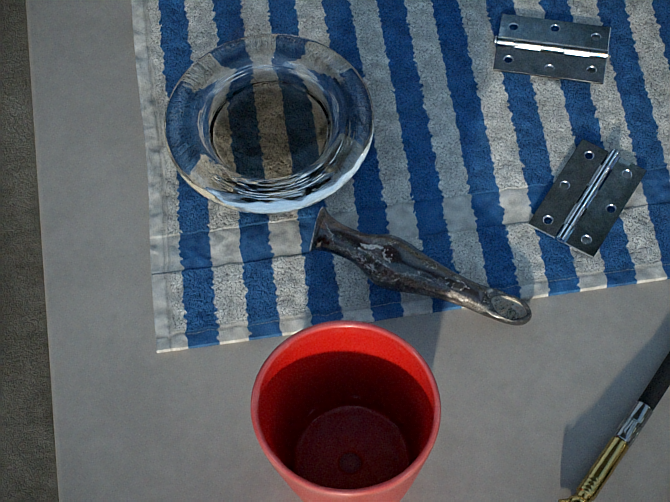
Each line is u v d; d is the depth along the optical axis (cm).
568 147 113.2
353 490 93.0
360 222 111.0
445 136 113.9
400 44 117.4
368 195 111.9
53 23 119.5
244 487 103.3
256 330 107.7
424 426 98.0
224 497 103.1
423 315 108.3
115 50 118.3
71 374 107.1
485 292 106.7
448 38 117.5
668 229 110.2
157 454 104.5
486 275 109.0
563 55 116.3
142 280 110.0
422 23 118.1
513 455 103.8
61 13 119.9
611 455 102.1
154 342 107.9
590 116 114.3
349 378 102.3
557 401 105.3
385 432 103.9
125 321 108.7
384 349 98.4
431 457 103.9
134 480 103.7
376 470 102.7
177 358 107.4
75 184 113.4
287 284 109.1
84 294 109.6
